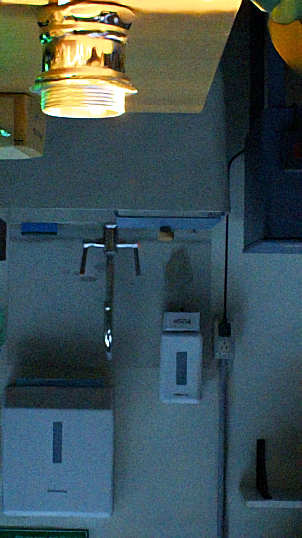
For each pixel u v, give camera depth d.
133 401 3.645
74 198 3.049
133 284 3.647
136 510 3.639
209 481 3.644
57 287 3.644
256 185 3.170
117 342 3.644
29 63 0.967
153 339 3.645
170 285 3.649
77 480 3.508
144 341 3.645
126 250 3.649
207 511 3.642
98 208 3.048
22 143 1.098
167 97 1.121
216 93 3.077
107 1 0.763
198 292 3.650
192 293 3.649
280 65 3.011
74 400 3.527
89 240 3.582
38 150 1.152
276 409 3.650
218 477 3.627
